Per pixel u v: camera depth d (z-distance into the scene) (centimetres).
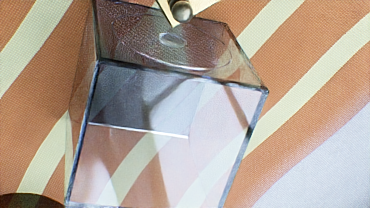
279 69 31.5
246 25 29.7
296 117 33.6
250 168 35.1
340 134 35.3
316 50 31.3
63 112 30.5
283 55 31.1
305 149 35.1
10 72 28.6
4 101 29.5
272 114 33.1
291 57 31.3
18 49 28.0
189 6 17.5
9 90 29.2
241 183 35.6
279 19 29.8
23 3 26.8
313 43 31.0
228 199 36.2
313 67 31.9
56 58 28.7
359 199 38.8
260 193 36.4
